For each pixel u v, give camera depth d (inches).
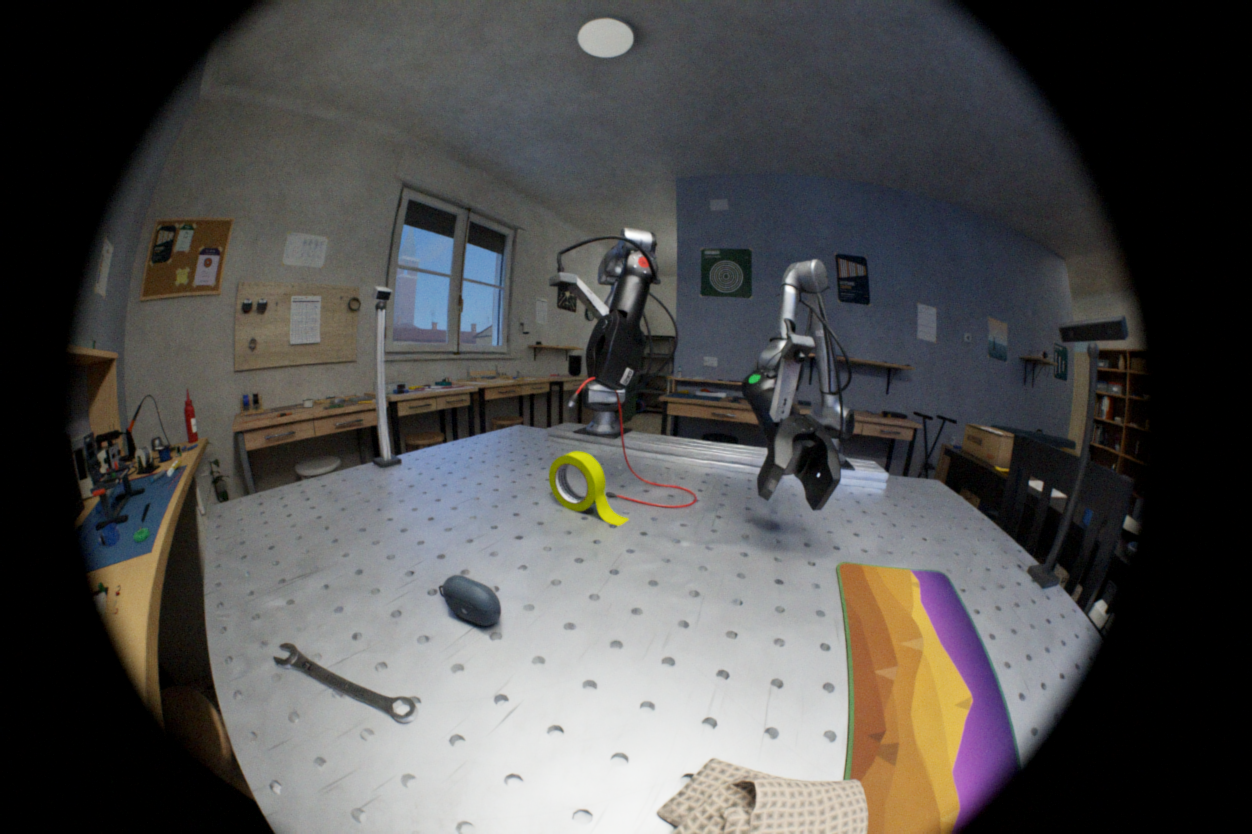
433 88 39.75
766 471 14.04
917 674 4.56
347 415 49.71
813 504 13.54
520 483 24.17
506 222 104.38
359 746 3.18
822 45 20.14
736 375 95.79
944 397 62.45
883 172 52.56
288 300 43.17
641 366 251.89
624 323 20.77
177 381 19.51
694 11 21.95
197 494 13.18
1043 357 29.57
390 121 46.47
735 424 98.09
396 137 53.41
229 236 23.91
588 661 8.51
